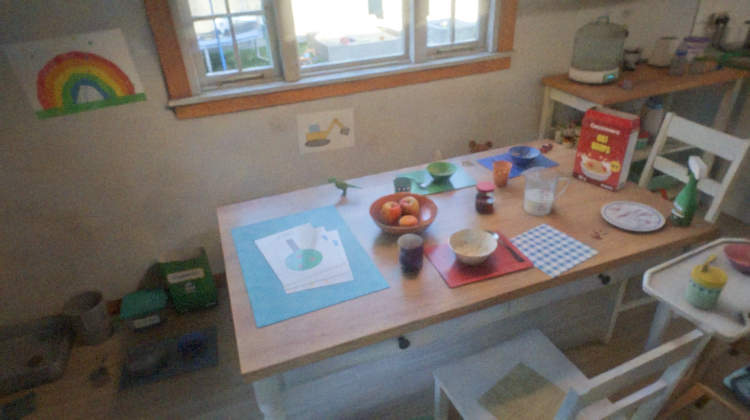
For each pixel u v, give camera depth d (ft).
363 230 5.540
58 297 7.693
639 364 3.126
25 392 6.833
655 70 8.889
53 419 6.418
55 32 6.046
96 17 6.119
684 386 4.370
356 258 5.055
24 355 7.291
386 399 6.399
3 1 5.736
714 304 4.048
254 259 5.132
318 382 6.697
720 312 4.024
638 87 8.071
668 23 9.461
